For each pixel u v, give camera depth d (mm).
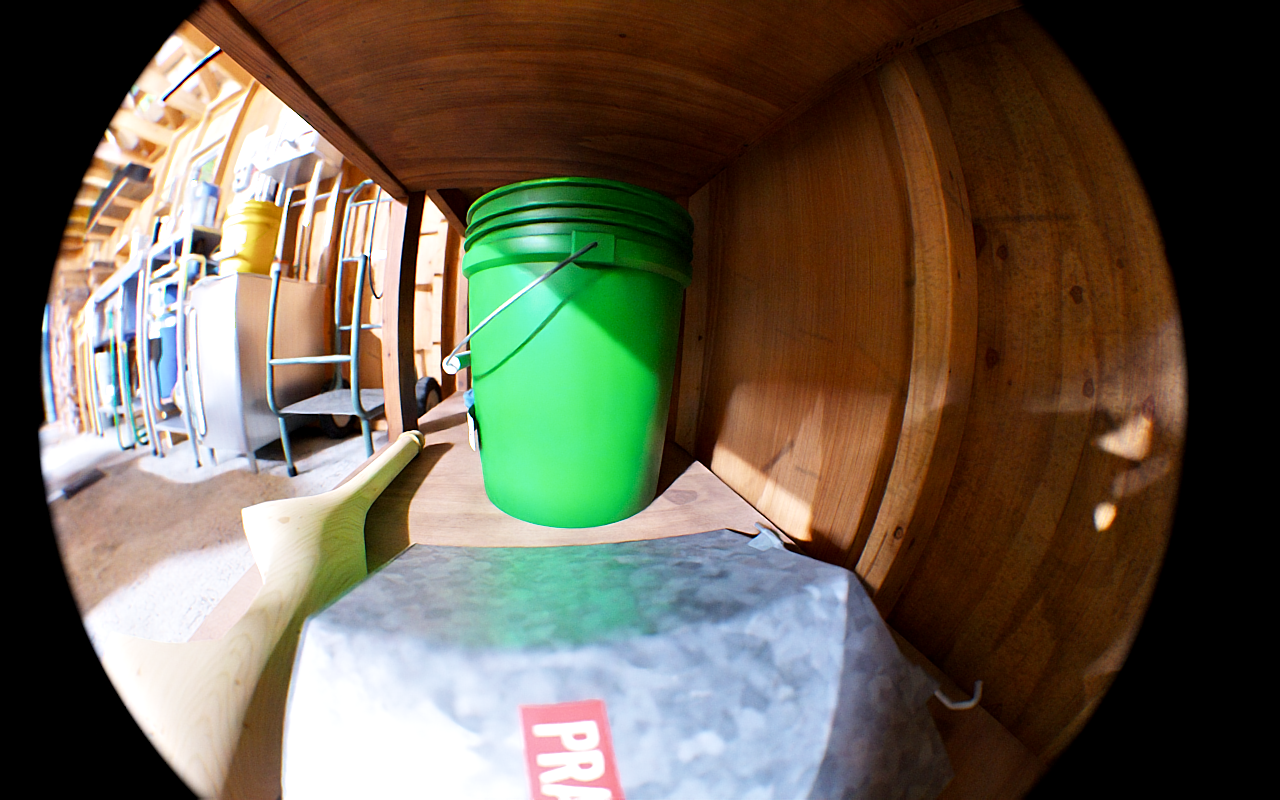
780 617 139
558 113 294
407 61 152
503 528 339
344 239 867
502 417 333
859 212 300
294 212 929
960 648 131
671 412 673
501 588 189
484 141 344
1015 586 99
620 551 281
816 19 94
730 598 165
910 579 228
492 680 102
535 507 347
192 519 301
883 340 298
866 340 325
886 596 220
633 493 375
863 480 326
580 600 177
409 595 155
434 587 175
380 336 1204
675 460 579
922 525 204
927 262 170
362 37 96
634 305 309
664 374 367
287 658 86
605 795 62
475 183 479
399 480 414
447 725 78
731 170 580
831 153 314
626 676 113
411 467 463
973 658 110
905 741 55
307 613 125
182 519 276
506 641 123
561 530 348
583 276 285
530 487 342
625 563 247
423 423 703
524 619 148
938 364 173
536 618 150
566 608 165
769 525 361
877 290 298
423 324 1241
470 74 200
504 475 353
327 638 90
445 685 94
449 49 154
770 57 160
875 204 271
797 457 455
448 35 135
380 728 65
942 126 125
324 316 1066
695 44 166
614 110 289
